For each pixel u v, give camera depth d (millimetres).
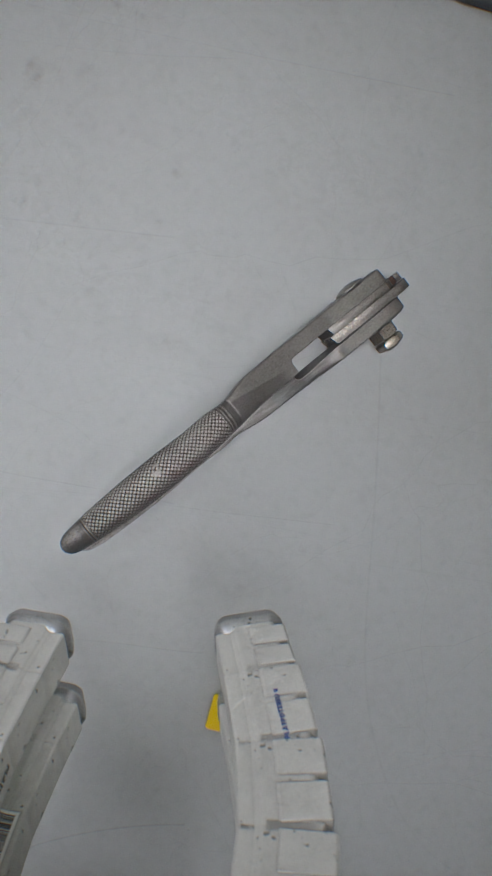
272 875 158
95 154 316
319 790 173
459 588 337
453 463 335
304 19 323
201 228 321
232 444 325
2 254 313
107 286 318
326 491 330
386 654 335
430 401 334
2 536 316
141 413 321
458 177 332
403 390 332
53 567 319
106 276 318
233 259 323
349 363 329
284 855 161
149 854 326
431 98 330
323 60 324
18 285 314
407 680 336
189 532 324
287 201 325
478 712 340
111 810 324
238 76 321
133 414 320
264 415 317
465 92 331
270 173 323
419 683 337
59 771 224
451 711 339
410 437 333
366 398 331
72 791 322
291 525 329
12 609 318
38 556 318
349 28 325
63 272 316
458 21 330
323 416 329
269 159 323
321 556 330
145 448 321
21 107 312
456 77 331
